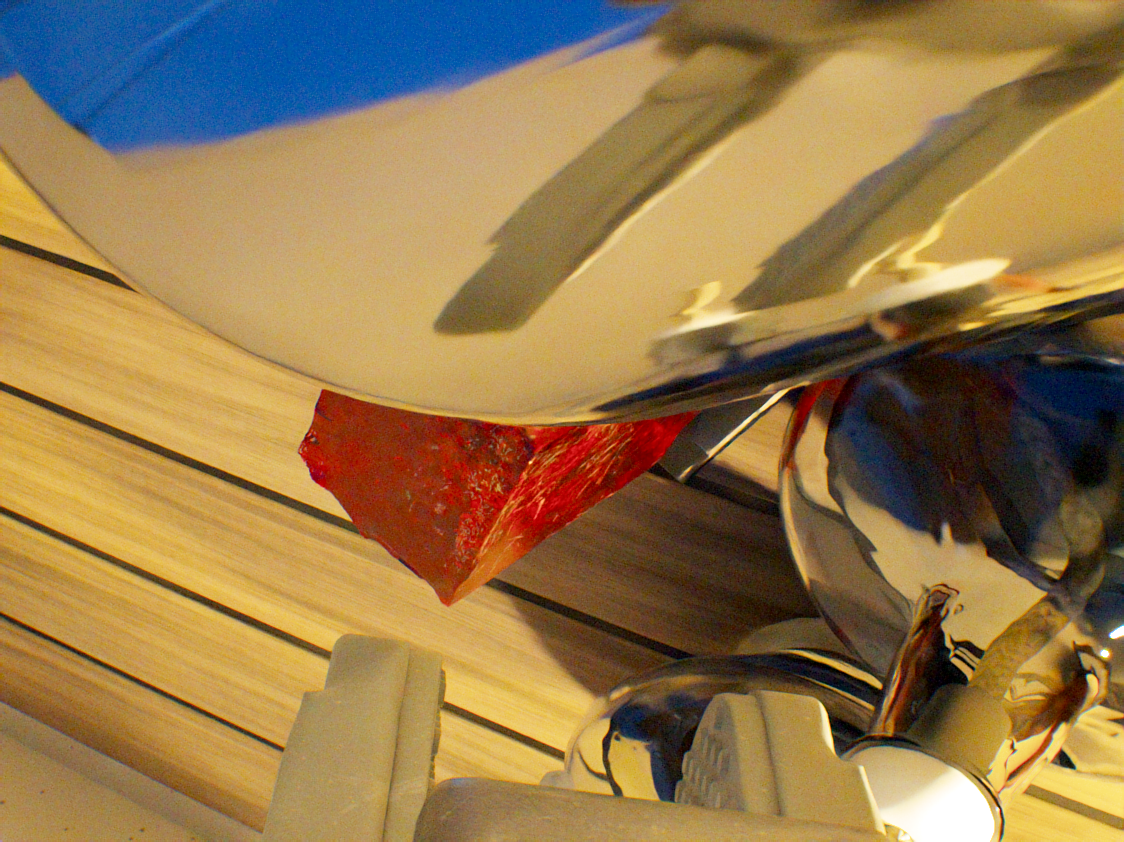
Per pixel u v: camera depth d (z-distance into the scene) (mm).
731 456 346
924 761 220
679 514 363
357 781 160
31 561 516
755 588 365
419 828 115
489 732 445
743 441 342
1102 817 353
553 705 424
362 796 158
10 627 548
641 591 383
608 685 408
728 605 372
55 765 603
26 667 559
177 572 477
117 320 424
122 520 476
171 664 508
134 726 543
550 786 122
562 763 436
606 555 382
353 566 433
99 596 507
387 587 430
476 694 438
